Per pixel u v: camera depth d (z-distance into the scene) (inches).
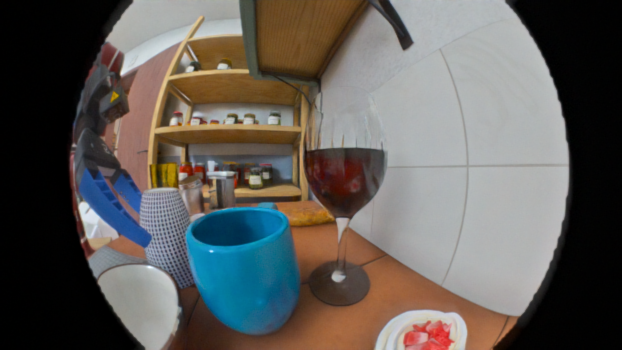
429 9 2.62
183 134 18.38
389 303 3.42
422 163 5.35
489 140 2.33
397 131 6.78
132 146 14.59
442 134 4.26
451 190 3.91
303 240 9.45
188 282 3.05
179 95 19.32
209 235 3.26
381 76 7.75
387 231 7.32
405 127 6.22
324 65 16.89
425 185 5.17
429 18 2.99
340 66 13.45
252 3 5.80
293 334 2.38
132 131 14.31
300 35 11.61
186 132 17.66
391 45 6.21
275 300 2.14
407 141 6.17
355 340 2.08
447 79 3.49
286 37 11.73
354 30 9.74
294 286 2.81
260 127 21.82
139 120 15.04
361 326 2.62
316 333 2.47
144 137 15.99
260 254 2.20
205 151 28.96
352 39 10.38
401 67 6.00
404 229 6.12
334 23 9.84
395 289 4.10
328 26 10.31
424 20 3.33
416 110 5.42
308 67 18.02
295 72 19.14
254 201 34.00
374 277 5.18
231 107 31.31
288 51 14.25
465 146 3.31
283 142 34.27
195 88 20.24
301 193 24.59
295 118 36.37
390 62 6.70
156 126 13.93
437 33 3.10
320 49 14.16
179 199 4.20
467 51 2.09
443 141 4.25
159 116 14.26
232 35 18.16
